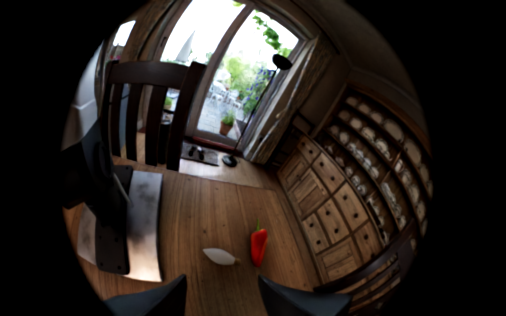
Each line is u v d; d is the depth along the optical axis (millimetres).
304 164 1580
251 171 1835
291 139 1960
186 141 1536
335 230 909
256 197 318
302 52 951
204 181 266
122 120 636
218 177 1381
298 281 172
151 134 241
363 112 839
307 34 676
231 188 296
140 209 123
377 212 658
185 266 122
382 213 580
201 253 152
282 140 1935
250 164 1973
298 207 1535
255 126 1839
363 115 882
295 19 473
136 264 66
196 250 151
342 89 1247
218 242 181
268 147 1824
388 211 492
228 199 266
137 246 85
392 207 406
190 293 92
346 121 1248
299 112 1556
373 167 817
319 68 959
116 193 81
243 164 1864
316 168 1378
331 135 1401
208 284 117
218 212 228
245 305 108
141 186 148
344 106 1250
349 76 1012
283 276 175
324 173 1252
